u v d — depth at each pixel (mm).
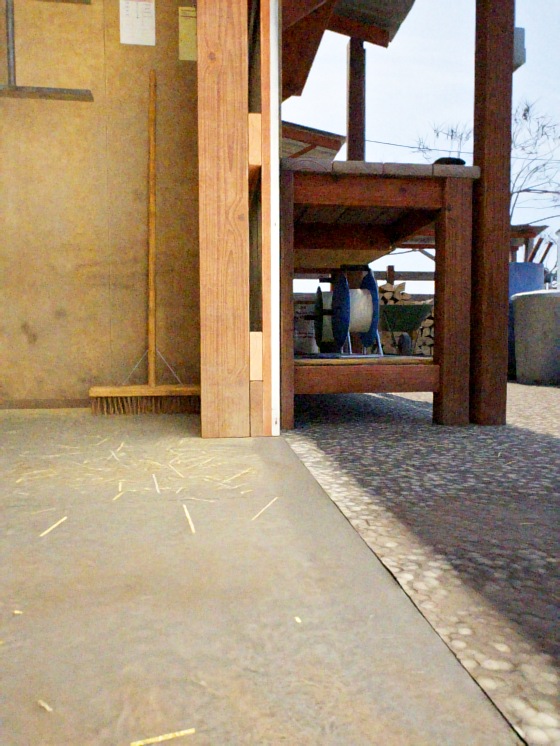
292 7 1729
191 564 656
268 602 558
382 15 3268
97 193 2261
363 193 1712
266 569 640
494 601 556
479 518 822
